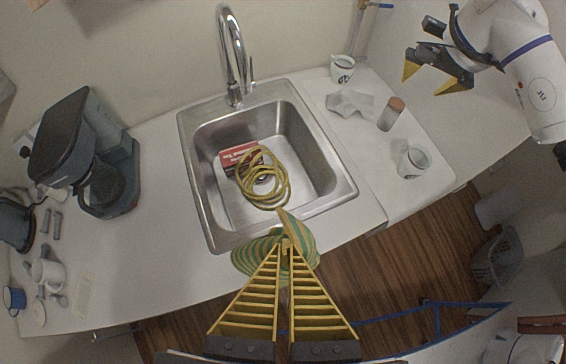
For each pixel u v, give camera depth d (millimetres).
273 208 704
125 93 523
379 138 634
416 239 1404
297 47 656
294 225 245
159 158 591
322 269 1326
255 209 713
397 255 1360
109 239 486
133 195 505
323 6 537
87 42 333
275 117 750
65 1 213
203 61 568
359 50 757
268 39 589
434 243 1389
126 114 586
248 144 721
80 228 490
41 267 373
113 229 498
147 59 474
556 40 145
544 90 125
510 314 481
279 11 513
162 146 608
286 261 180
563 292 462
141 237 495
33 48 236
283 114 741
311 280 148
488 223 1416
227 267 478
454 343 471
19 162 426
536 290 705
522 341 321
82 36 312
